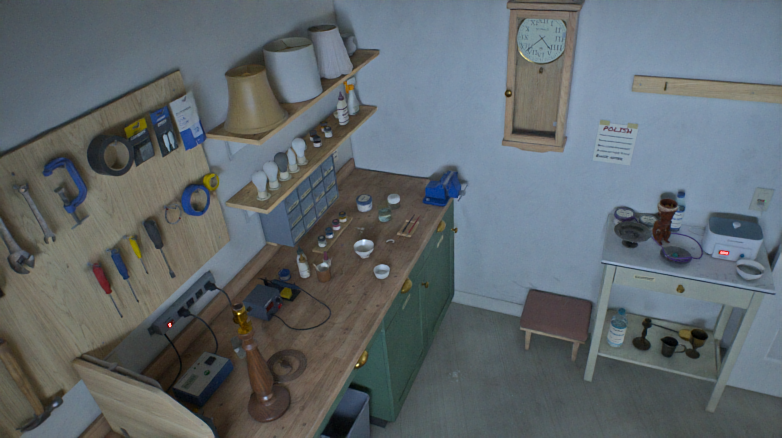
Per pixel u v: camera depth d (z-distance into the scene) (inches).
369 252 93.68
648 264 92.17
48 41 54.01
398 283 88.98
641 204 102.25
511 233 117.62
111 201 62.84
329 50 91.57
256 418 68.15
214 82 77.30
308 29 92.73
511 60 91.73
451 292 128.84
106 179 61.71
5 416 54.88
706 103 88.12
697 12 81.59
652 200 100.95
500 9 92.67
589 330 123.41
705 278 88.30
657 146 95.09
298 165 92.33
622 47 88.46
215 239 81.31
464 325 128.38
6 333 53.63
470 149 110.11
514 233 117.31
